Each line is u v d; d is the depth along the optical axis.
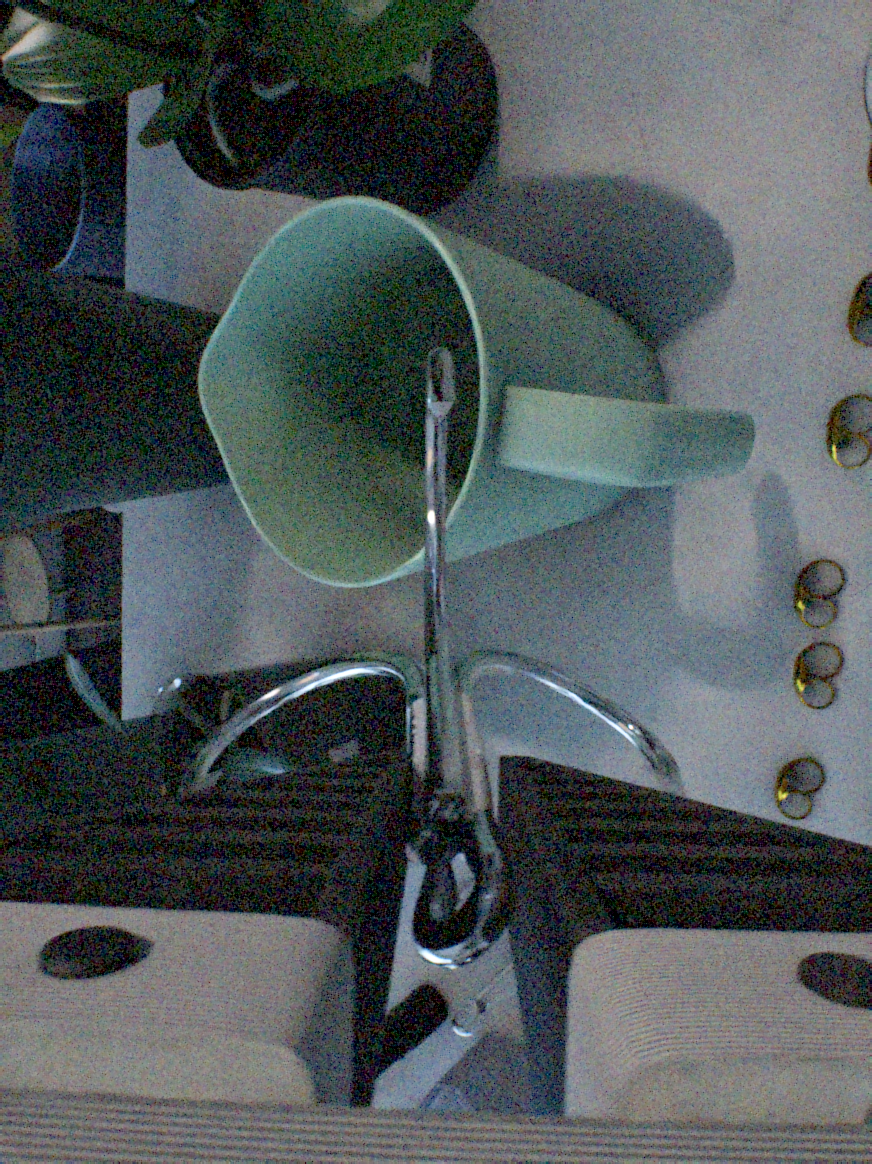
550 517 0.284
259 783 0.080
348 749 0.385
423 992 0.455
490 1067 0.410
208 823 0.066
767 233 0.288
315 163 0.302
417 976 0.468
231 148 0.314
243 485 0.281
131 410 0.404
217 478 0.490
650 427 0.198
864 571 0.284
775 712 0.311
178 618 0.580
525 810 0.070
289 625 0.498
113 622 2.070
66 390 0.368
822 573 0.293
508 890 0.076
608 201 0.326
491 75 0.346
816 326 0.282
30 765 0.469
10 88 1.840
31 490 0.378
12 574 2.056
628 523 0.341
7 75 0.281
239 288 0.263
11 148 1.675
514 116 0.348
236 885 0.050
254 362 0.289
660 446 0.202
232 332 0.277
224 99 0.325
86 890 0.051
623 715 0.159
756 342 0.296
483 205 0.364
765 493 0.302
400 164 0.328
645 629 0.342
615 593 0.349
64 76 0.280
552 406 0.202
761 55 0.281
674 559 0.330
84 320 0.386
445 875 0.084
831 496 0.287
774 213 0.286
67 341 0.374
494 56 0.350
